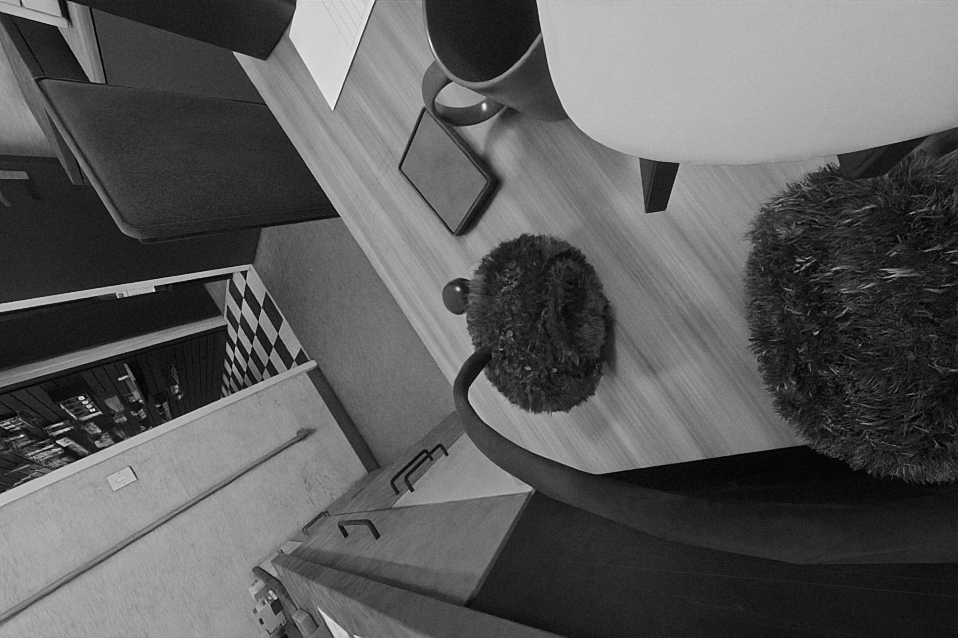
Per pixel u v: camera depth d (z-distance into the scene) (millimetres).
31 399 2822
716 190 184
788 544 56
